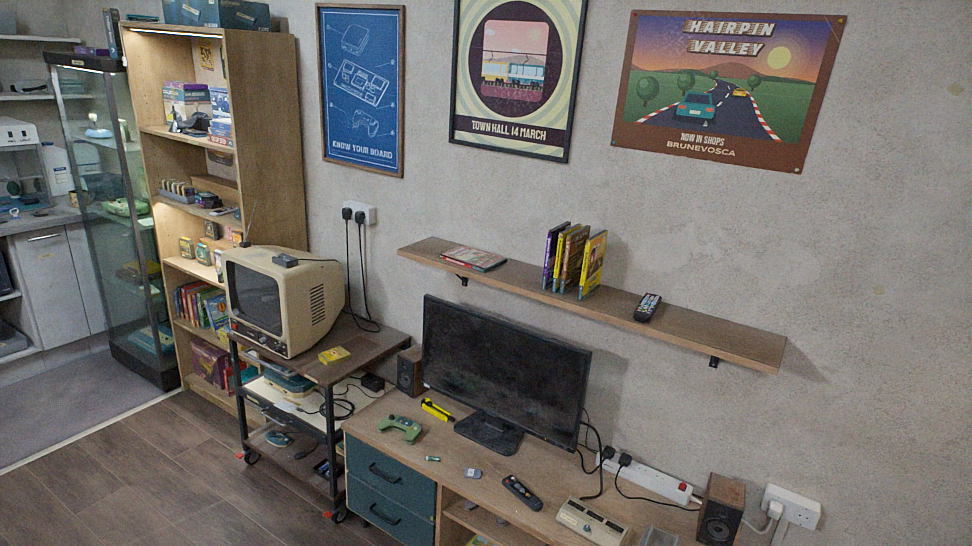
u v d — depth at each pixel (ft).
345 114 6.923
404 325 7.488
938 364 4.286
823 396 4.817
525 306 6.286
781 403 5.033
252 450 7.878
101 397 9.181
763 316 4.894
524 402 5.968
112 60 7.395
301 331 6.576
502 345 5.900
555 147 5.498
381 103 6.552
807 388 4.871
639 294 5.479
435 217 6.626
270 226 7.377
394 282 7.346
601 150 5.256
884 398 4.561
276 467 7.971
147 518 6.991
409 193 6.739
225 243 8.827
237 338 6.984
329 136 7.193
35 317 9.240
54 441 8.150
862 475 4.834
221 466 7.915
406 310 7.379
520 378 5.899
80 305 9.755
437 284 6.931
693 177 4.871
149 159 7.986
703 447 5.590
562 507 5.269
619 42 4.876
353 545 6.830
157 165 8.104
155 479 7.602
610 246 5.497
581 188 5.483
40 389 9.266
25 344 9.346
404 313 7.418
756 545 5.589
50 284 9.272
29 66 9.756
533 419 5.969
